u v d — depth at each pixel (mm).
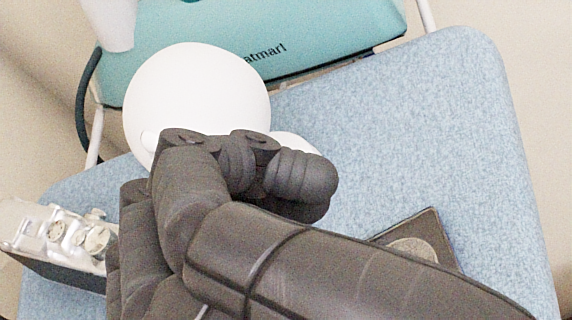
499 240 453
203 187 172
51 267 553
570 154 973
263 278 151
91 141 695
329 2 557
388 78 547
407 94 533
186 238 160
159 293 167
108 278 217
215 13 584
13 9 772
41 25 790
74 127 878
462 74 519
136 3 619
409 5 787
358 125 540
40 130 827
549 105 904
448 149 498
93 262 509
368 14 559
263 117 476
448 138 501
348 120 546
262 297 150
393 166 511
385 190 505
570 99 897
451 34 539
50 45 811
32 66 833
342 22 565
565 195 1039
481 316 140
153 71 465
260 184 212
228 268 153
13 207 555
